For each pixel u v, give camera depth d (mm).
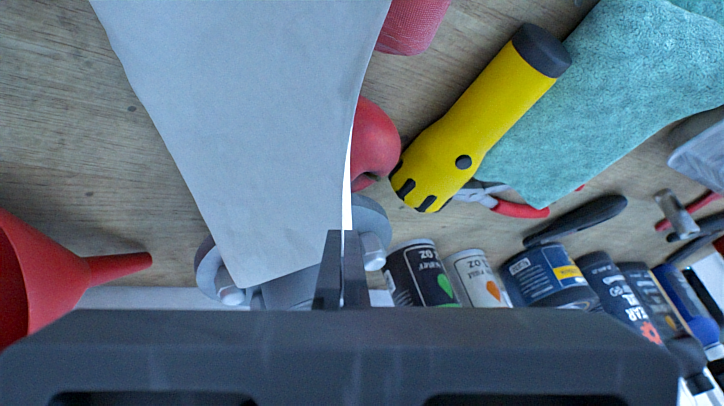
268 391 80
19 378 80
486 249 675
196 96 293
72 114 312
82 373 80
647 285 888
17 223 315
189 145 313
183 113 298
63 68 285
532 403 95
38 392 80
